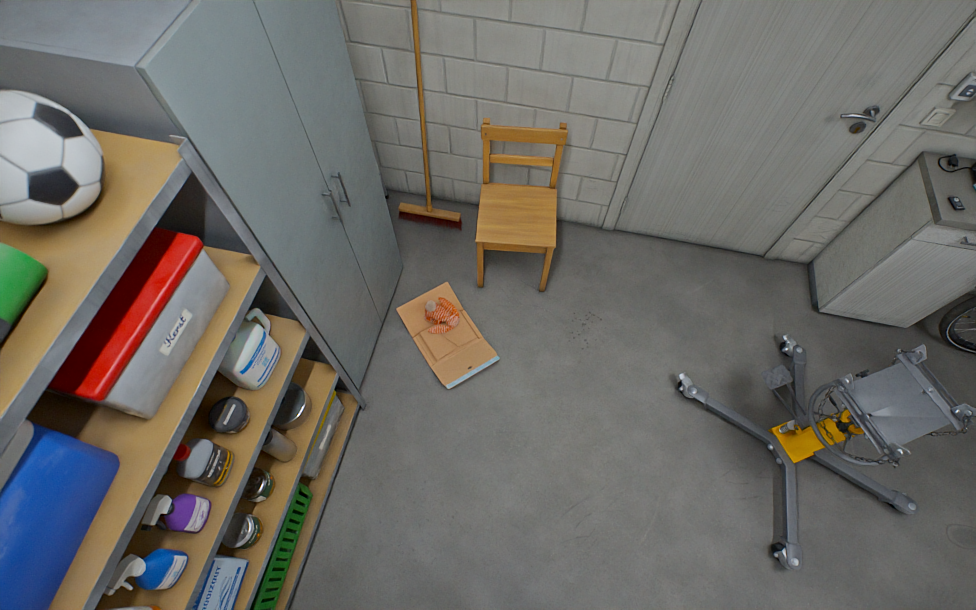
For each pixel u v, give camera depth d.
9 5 0.993
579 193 2.855
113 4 0.999
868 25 1.796
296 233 1.575
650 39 2.007
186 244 1.130
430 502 2.303
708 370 2.633
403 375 2.597
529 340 2.702
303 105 1.469
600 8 1.945
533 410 2.517
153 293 1.068
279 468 1.866
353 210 1.986
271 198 1.399
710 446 2.442
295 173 1.499
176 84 0.991
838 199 2.498
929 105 1.997
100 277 0.864
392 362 2.630
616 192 2.769
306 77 1.456
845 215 2.577
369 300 2.386
